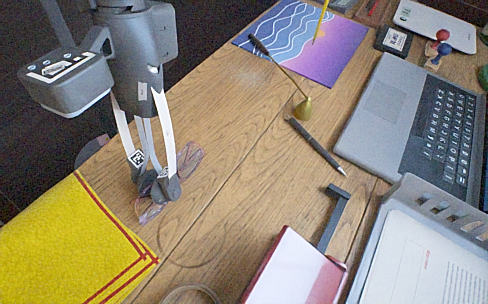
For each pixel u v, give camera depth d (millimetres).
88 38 203
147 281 315
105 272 306
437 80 546
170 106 470
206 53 1741
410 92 516
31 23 1823
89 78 183
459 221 353
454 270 338
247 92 502
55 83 167
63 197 334
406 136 450
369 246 345
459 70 602
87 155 1074
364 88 535
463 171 416
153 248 336
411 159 423
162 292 309
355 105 505
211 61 545
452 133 462
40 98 185
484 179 393
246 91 504
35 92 182
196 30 1880
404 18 675
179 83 503
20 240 300
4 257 288
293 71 544
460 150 441
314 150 439
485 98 514
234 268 330
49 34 1760
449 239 365
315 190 398
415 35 671
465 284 328
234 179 399
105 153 407
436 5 843
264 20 639
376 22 681
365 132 448
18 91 1453
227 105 480
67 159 1236
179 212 365
